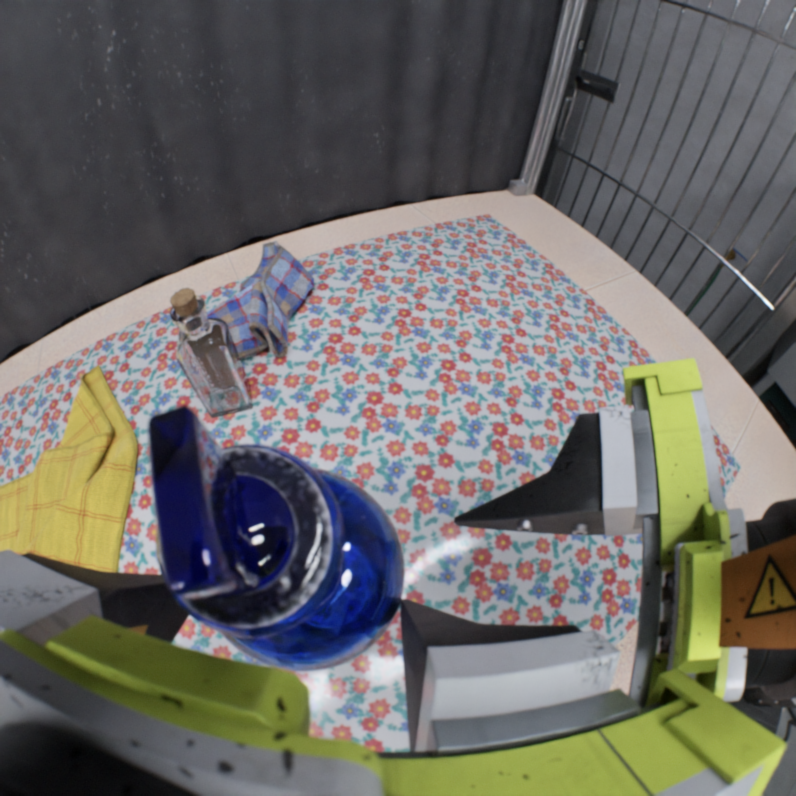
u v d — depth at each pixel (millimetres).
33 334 369
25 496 254
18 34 117
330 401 357
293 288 405
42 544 212
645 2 727
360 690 216
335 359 387
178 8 197
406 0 305
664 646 85
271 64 313
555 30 403
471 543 288
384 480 316
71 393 335
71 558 225
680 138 1038
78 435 300
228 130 364
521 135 590
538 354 414
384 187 557
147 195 356
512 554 284
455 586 267
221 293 438
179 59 248
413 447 336
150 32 207
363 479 315
